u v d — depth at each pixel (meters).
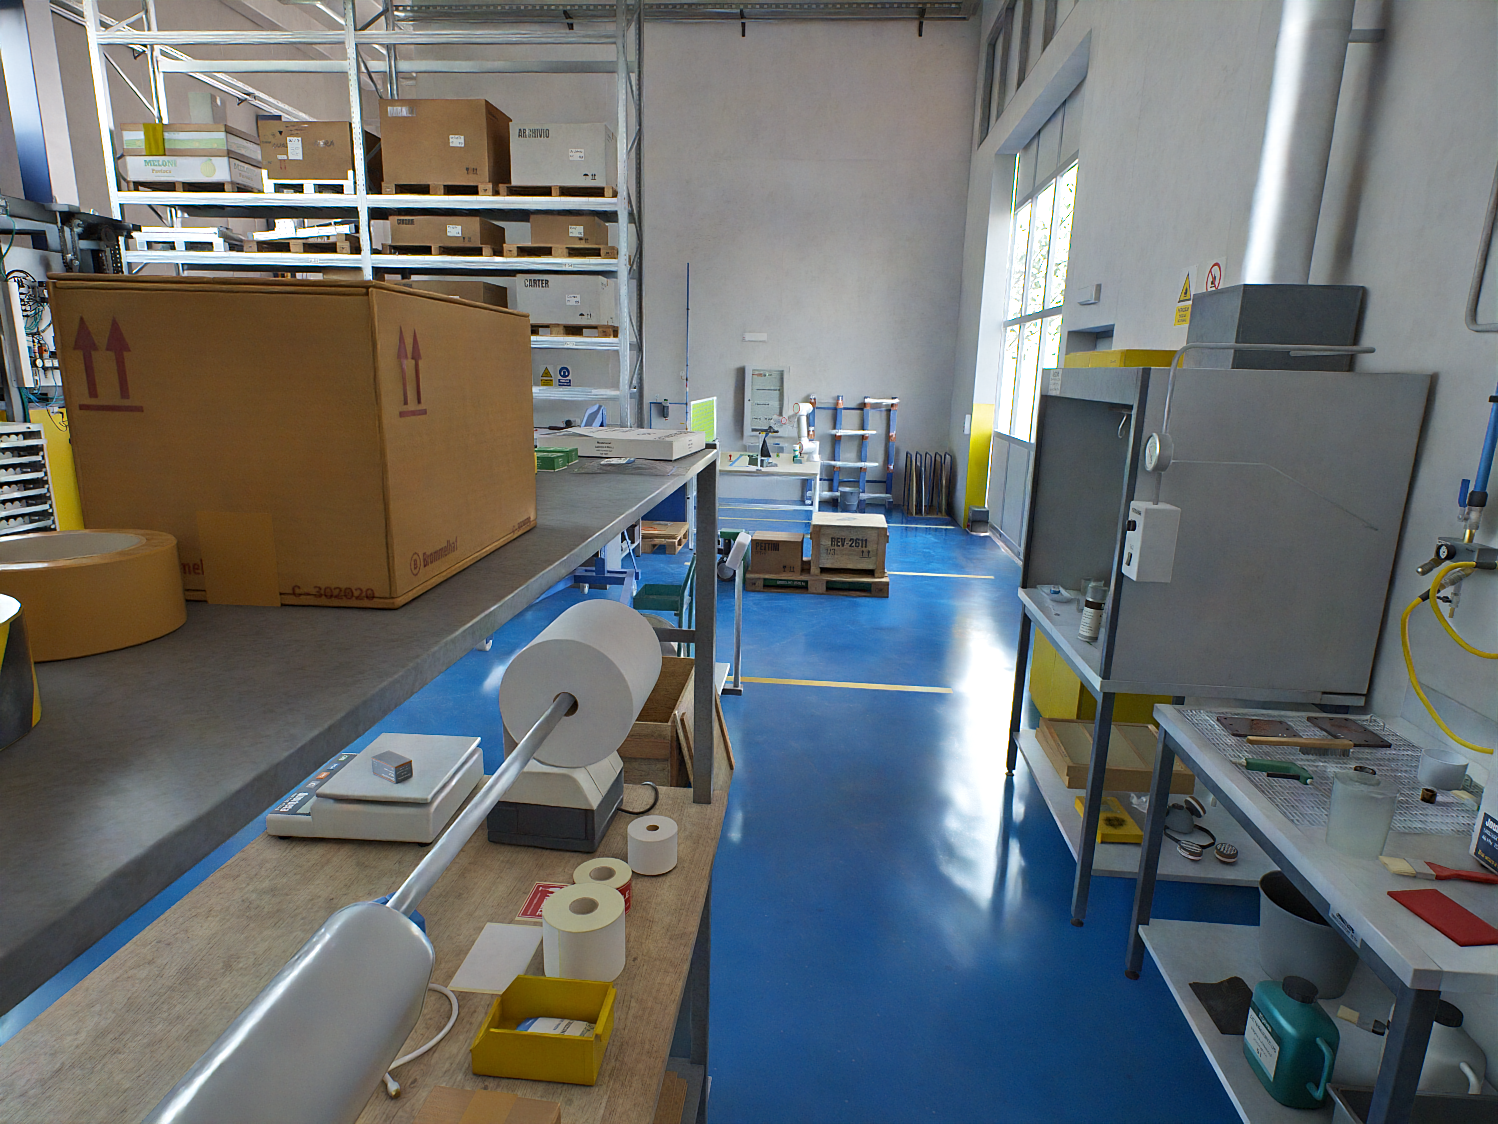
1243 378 2.455
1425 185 2.507
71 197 10.705
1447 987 1.402
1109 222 5.377
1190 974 2.415
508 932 1.423
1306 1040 1.931
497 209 9.515
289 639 0.483
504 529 0.740
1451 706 2.263
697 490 1.702
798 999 2.550
